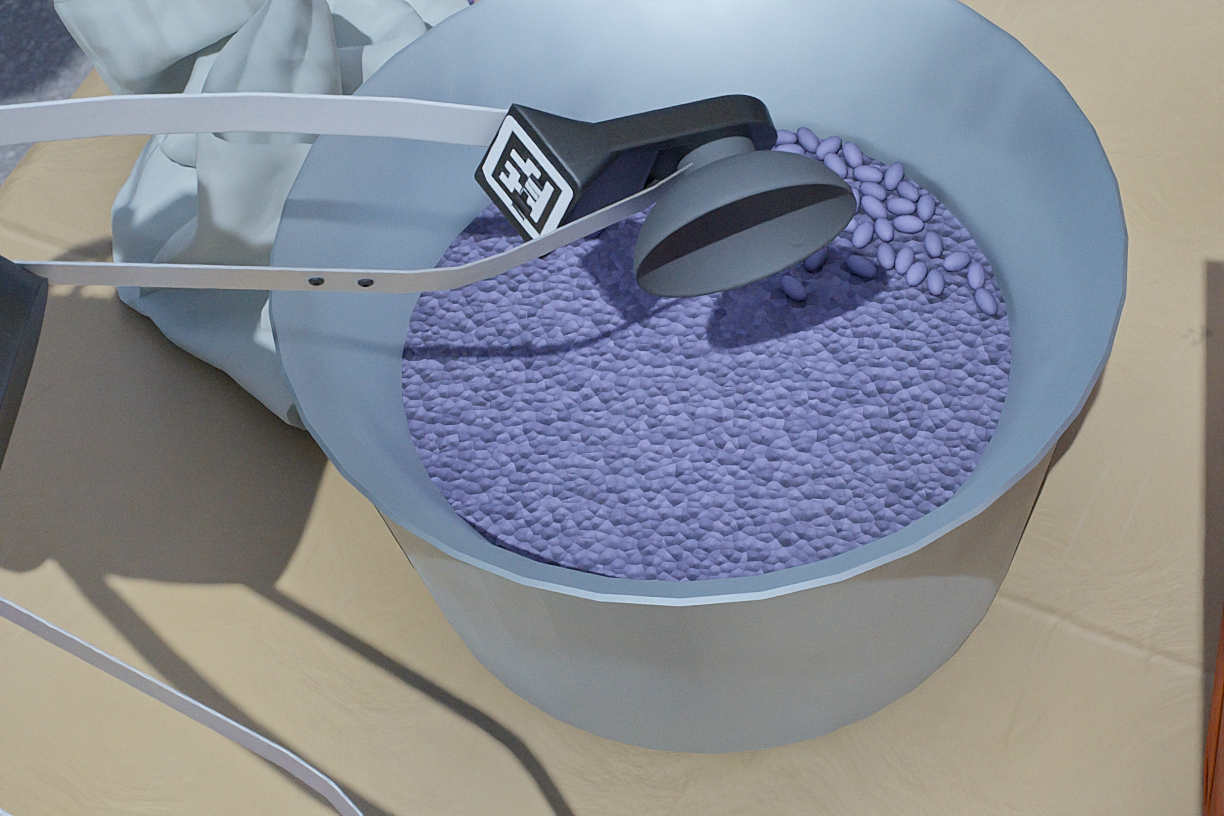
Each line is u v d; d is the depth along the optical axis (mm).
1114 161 744
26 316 491
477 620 626
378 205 655
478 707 664
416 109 526
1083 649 660
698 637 591
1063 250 628
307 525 698
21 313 491
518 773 653
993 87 650
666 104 684
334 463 596
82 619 687
